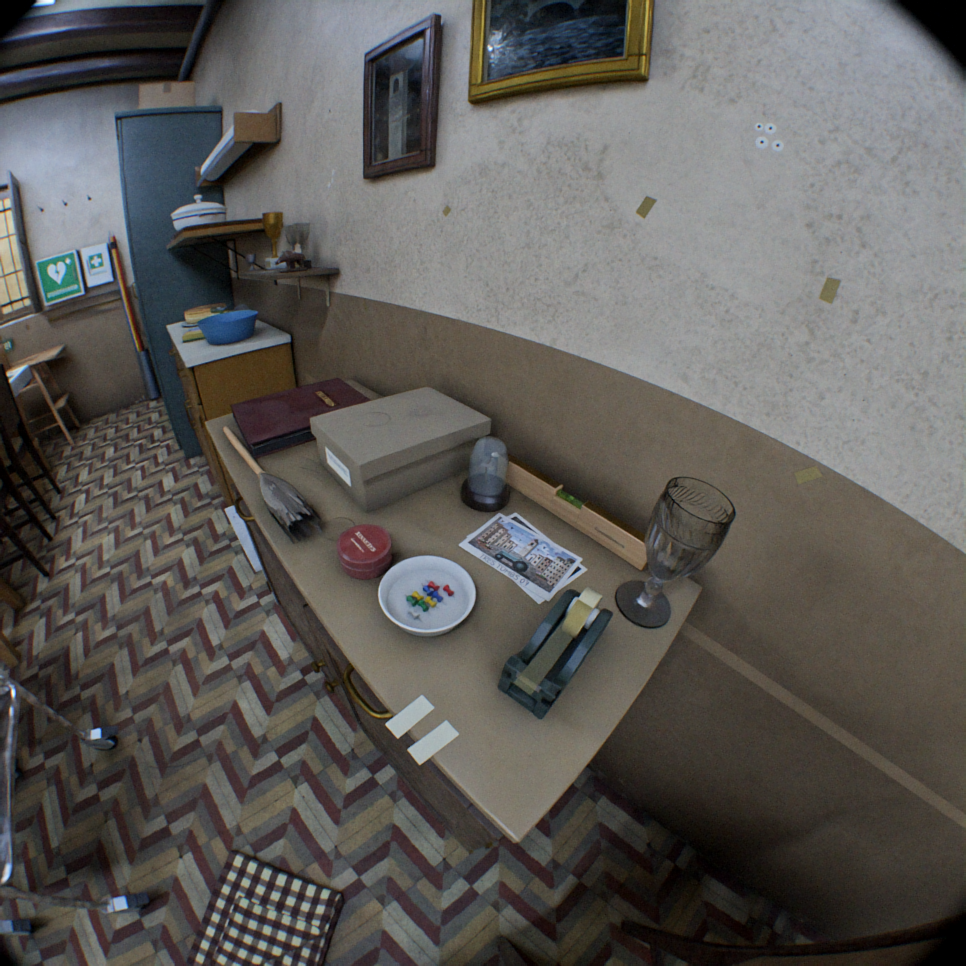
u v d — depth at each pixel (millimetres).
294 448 711
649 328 428
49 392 2067
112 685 912
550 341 546
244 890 549
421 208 610
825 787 395
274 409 770
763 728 478
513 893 651
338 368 1097
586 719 339
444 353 729
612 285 438
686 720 605
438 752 307
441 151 519
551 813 826
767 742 476
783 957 183
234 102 1026
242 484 605
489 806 269
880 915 272
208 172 1072
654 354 438
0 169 948
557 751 312
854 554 321
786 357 320
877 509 289
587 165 379
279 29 633
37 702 540
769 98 199
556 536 562
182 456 2073
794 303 291
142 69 1153
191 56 1175
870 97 128
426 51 402
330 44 546
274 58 714
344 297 924
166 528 1557
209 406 1191
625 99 300
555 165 408
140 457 2032
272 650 1160
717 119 249
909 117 112
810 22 118
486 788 282
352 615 423
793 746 437
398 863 699
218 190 1406
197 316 1470
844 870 361
